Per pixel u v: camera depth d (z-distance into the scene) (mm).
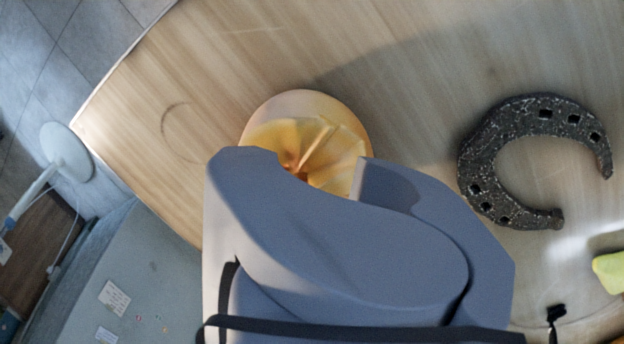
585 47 169
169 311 1436
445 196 115
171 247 1570
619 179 220
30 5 1042
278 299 74
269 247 74
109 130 313
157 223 1553
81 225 1962
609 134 200
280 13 211
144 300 1360
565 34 169
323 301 66
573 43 171
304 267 70
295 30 217
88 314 1133
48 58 1213
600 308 340
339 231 85
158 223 1557
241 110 268
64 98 1347
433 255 80
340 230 85
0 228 1488
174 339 1398
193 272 1618
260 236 78
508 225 272
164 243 1547
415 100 231
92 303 1165
